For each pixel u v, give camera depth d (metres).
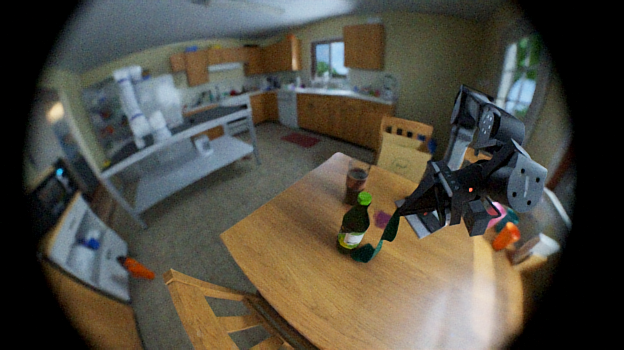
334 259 0.365
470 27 0.675
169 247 1.018
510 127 0.080
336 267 0.345
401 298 0.241
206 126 1.373
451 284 0.220
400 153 0.779
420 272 0.283
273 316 0.428
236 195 1.650
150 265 0.817
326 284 0.308
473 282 0.190
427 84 1.595
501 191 0.077
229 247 0.400
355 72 2.332
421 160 0.718
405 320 0.192
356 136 2.378
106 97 1.218
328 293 0.288
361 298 0.266
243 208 1.484
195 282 0.223
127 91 0.706
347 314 0.238
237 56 2.757
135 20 0.607
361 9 1.450
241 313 0.671
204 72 2.406
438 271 0.266
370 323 0.210
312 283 0.313
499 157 0.086
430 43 1.232
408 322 0.186
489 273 0.180
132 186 1.803
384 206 0.508
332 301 0.270
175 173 1.680
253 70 3.213
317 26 2.238
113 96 1.208
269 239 0.429
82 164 1.278
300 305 0.267
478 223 0.134
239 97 2.975
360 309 0.243
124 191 1.675
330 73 2.742
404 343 0.147
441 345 0.105
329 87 2.840
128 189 1.727
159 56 1.724
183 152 2.388
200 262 0.954
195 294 0.192
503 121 0.087
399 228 0.419
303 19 2.032
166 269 0.833
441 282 0.237
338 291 0.290
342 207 0.524
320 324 0.226
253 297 0.433
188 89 2.523
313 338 0.199
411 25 1.258
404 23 1.306
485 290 0.150
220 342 0.123
